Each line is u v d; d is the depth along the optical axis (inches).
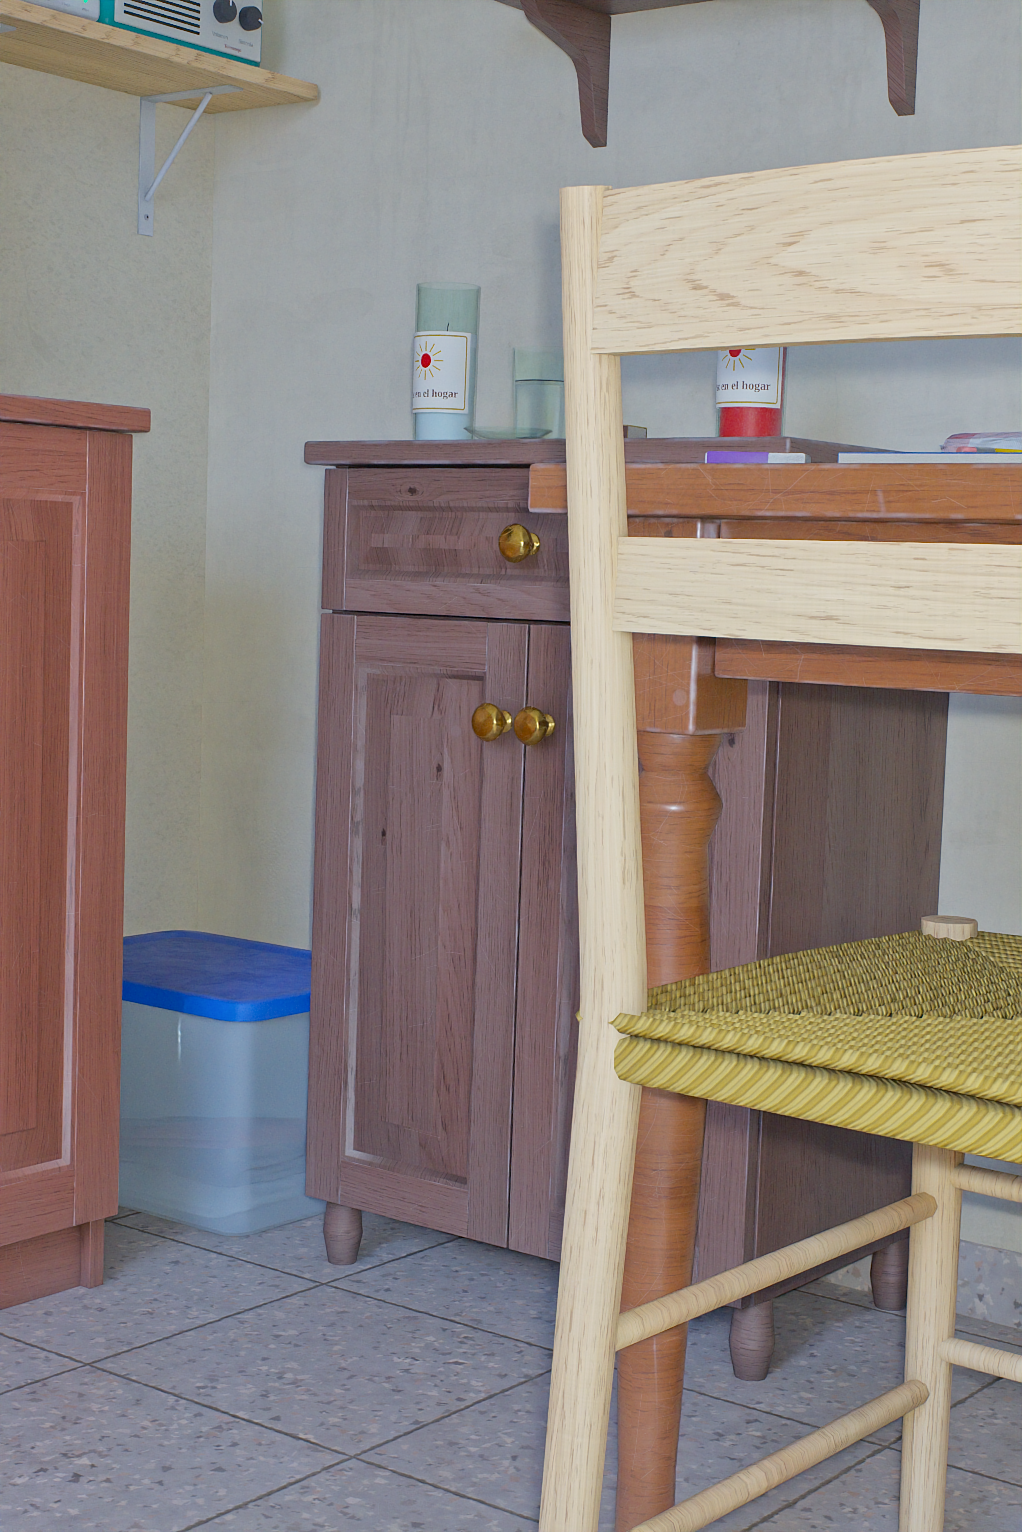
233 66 96.23
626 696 46.46
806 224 41.22
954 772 83.83
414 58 97.58
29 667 78.39
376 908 84.42
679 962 54.70
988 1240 83.95
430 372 83.99
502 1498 66.37
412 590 82.39
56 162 97.66
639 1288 55.64
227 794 106.57
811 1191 78.41
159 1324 80.41
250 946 102.46
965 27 82.09
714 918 75.22
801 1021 47.57
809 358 86.65
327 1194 86.42
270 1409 72.71
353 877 84.94
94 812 81.26
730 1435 71.84
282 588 103.79
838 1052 44.00
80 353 99.59
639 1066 47.03
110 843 81.99
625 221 44.29
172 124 102.80
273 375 103.47
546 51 93.36
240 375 104.72
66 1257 83.63
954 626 40.63
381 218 99.14
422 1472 68.08
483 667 80.59
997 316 38.98
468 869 81.81
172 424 104.30
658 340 43.81
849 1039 45.63
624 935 47.18
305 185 101.72
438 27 96.70
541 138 93.73
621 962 47.25
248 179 103.80
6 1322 80.08
